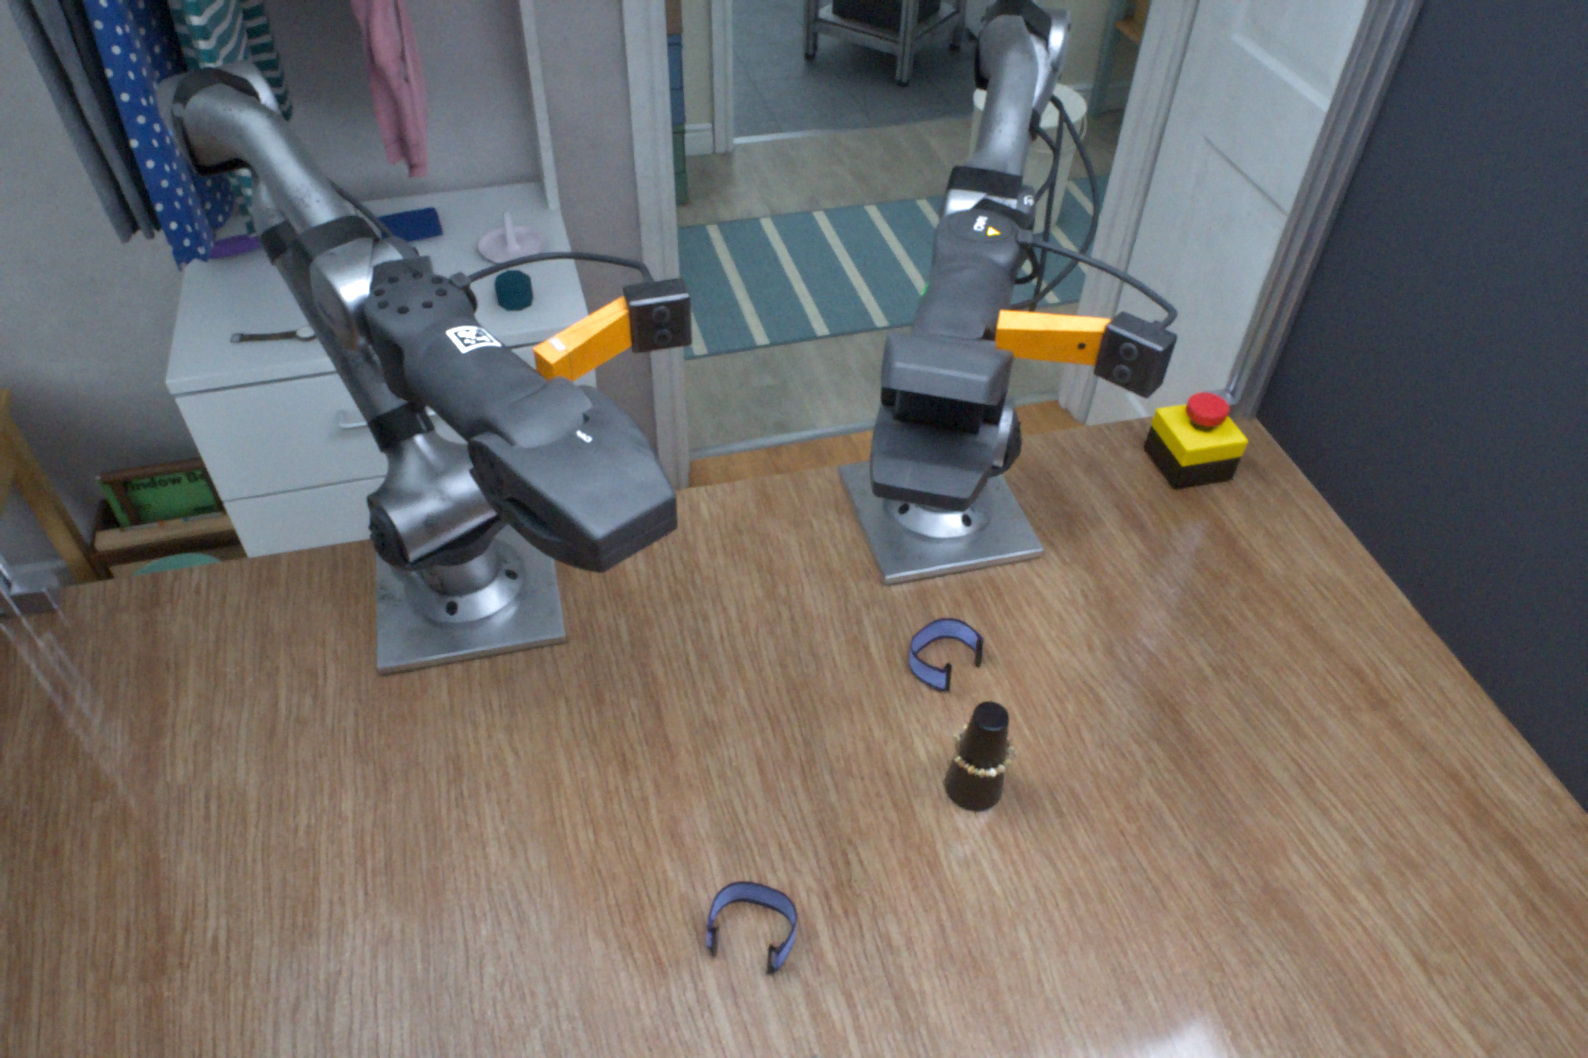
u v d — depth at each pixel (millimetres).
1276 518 1117
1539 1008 778
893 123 3713
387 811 866
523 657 974
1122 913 822
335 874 829
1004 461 1048
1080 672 976
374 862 836
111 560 1981
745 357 2803
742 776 896
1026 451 1179
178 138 867
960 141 3640
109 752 897
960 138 3654
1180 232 2087
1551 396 857
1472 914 826
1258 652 996
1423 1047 758
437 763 897
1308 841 866
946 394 667
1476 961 801
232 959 782
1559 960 803
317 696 940
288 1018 755
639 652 980
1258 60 1784
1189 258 2063
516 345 1599
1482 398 922
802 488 1131
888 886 832
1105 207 2361
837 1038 755
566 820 864
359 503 1706
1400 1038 762
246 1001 762
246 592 1018
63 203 1705
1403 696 966
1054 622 1015
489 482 699
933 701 951
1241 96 1840
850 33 3900
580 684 955
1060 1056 750
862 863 845
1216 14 1868
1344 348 1071
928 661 981
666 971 784
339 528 1729
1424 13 913
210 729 914
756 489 1129
